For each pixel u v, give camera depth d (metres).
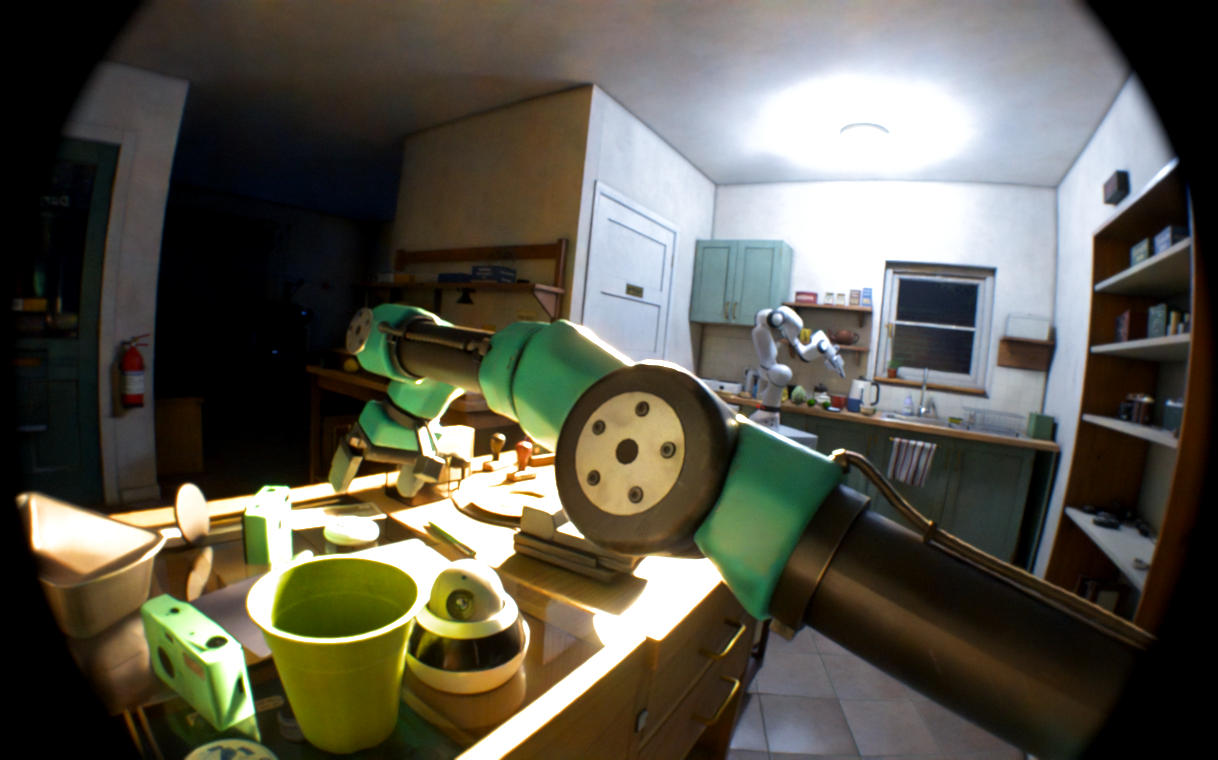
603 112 2.656
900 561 0.203
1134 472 1.309
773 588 0.223
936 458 2.749
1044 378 2.812
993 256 2.982
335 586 0.345
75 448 2.077
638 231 3.129
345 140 3.536
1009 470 2.514
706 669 0.703
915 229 3.265
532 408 0.333
